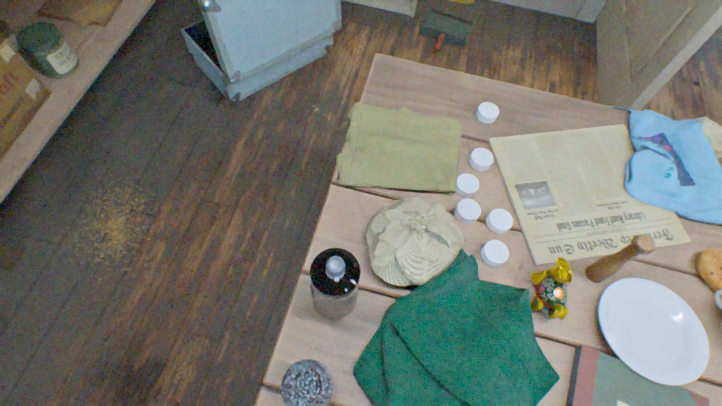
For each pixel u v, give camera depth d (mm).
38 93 1561
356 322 687
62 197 1637
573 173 839
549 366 664
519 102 932
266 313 1471
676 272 760
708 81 2137
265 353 1408
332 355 660
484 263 748
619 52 1923
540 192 813
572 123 912
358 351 665
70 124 1801
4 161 1473
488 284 724
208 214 1637
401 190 809
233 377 1368
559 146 869
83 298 1461
